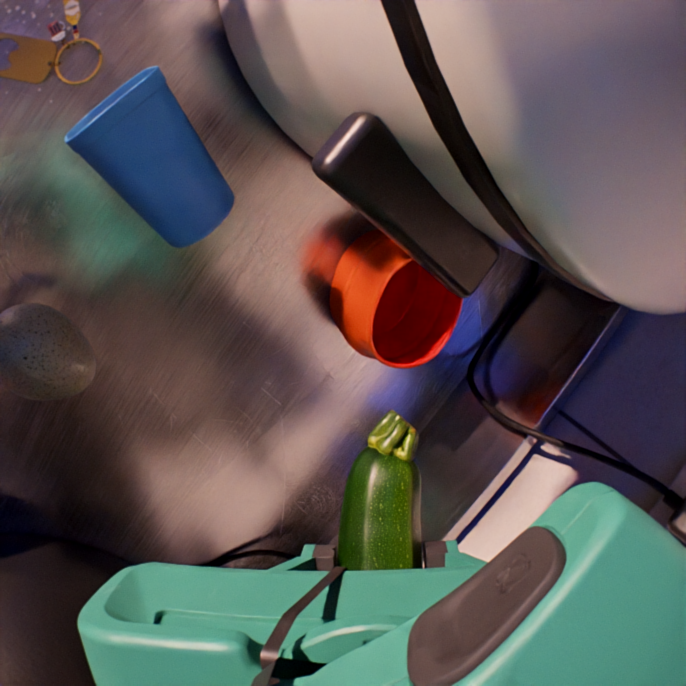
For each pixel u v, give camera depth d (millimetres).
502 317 499
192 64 285
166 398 383
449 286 237
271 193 350
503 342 497
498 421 463
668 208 151
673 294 192
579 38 110
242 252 360
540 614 62
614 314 421
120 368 356
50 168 275
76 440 363
